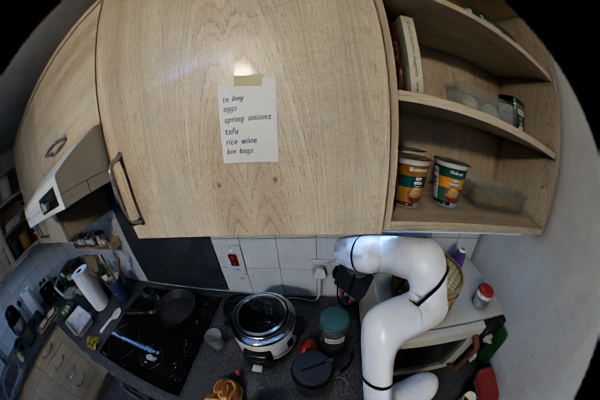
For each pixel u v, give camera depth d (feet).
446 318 1.331
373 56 0.576
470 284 1.545
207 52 0.649
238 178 1.033
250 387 1.874
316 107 0.775
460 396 1.211
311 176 0.970
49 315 2.475
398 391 0.931
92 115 0.835
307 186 1.002
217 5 0.468
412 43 0.650
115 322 2.663
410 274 0.951
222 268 2.946
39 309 2.444
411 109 1.081
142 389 1.735
